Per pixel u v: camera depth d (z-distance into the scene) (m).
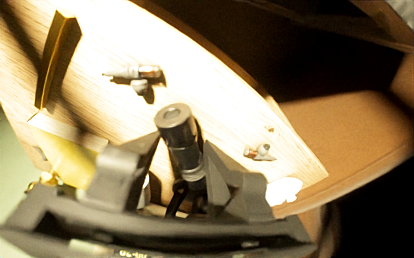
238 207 0.076
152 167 0.193
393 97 0.175
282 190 0.196
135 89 0.097
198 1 0.434
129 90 0.111
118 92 0.112
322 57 0.380
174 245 0.063
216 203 0.105
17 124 0.137
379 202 0.663
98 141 0.146
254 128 0.139
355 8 0.352
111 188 0.054
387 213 1.210
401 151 0.154
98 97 0.114
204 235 0.051
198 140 0.152
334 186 0.246
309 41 0.502
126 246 0.054
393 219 1.111
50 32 0.062
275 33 0.502
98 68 0.095
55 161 0.162
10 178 0.188
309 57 0.555
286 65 0.600
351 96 0.263
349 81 0.276
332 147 0.272
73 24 0.069
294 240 0.060
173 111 0.105
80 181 0.203
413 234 0.839
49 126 0.122
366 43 0.247
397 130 0.159
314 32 0.469
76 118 0.131
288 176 0.211
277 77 0.650
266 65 0.612
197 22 0.494
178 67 0.099
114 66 0.095
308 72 0.417
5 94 0.100
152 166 0.191
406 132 0.146
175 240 0.052
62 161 0.159
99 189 0.051
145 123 0.137
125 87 0.109
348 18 0.201
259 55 0.581
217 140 0.152
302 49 0.534
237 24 0.493
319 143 0.305
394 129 0.164
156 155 0.173
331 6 0.375
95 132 0.147
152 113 0.128
